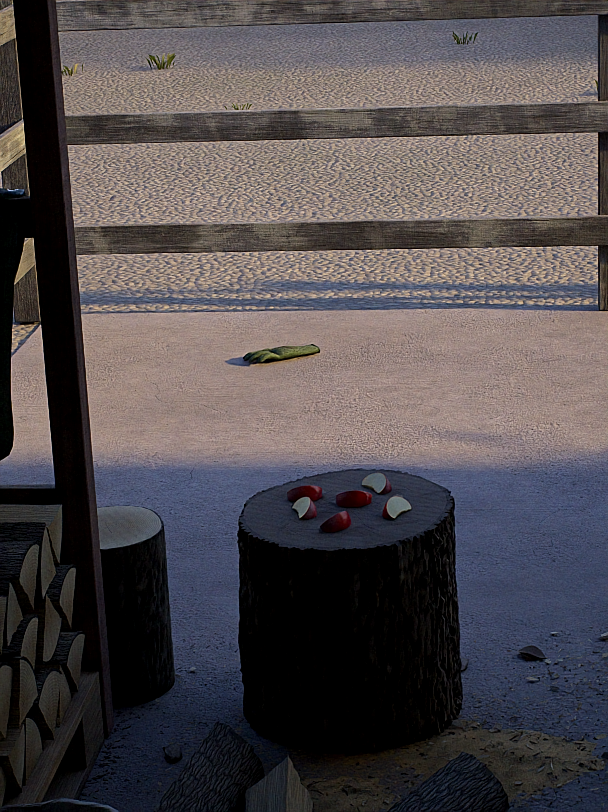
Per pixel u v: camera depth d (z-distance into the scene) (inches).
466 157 358.95
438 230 253.73
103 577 150.53
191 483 201.07
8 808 105.49
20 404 228.87
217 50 508.80
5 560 130.11
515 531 184.75
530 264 281.97
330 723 144.18
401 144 373.84
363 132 251.01
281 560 141.71
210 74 469.68
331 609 141.10
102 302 272.44
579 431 210.98
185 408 224.68
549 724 147.84
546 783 139.27
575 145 365.20
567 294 265.54
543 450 205.81
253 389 230.39
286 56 492.79
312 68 471.55
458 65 465.72
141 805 139.01
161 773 143.29
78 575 144.86
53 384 140.61
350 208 322.48
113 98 441.77
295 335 251.31
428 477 199.65
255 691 148.18
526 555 179.09
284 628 143.43
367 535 142.09
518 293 267.16
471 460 203.89
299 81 453.24
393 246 255.01
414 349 242.98
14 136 246.48
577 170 343.43
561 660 157.55
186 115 252.88
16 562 129.84
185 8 248.81
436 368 235.08
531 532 184.33
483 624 165.32
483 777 135.26
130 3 249.39
